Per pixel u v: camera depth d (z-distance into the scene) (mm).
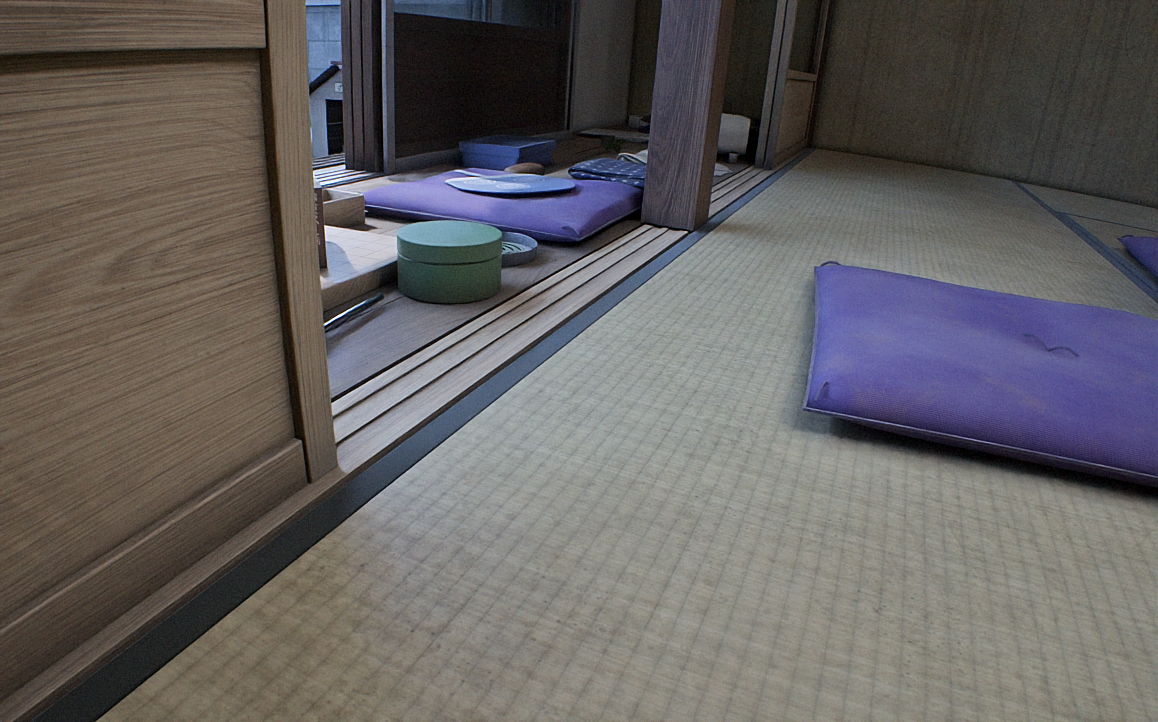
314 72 4893
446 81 1902
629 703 346
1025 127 2714
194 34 327
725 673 367
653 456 569
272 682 338
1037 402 594
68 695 312
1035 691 357
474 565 435
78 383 323
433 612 395
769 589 431
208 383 403
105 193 314
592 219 1191
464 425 597
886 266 1201
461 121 2022
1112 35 2448
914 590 434
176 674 334
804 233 1389
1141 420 574
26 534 311
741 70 3113
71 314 312
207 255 381
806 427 632
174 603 382
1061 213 2073
